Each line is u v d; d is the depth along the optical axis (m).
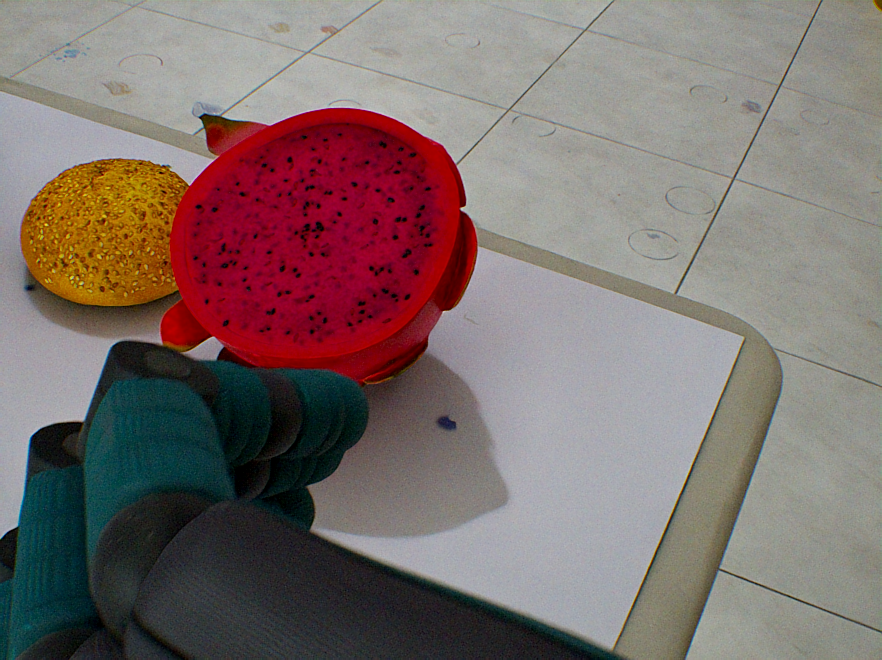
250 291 0.334
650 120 2.100
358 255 0.334
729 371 0.402
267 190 0.347
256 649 0.088
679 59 2.323
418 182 0.340
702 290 1.693
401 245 0.333
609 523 0.342
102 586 0.096
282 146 0.352
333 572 0.093
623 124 2.079
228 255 0.340
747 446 0.375
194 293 0.337
